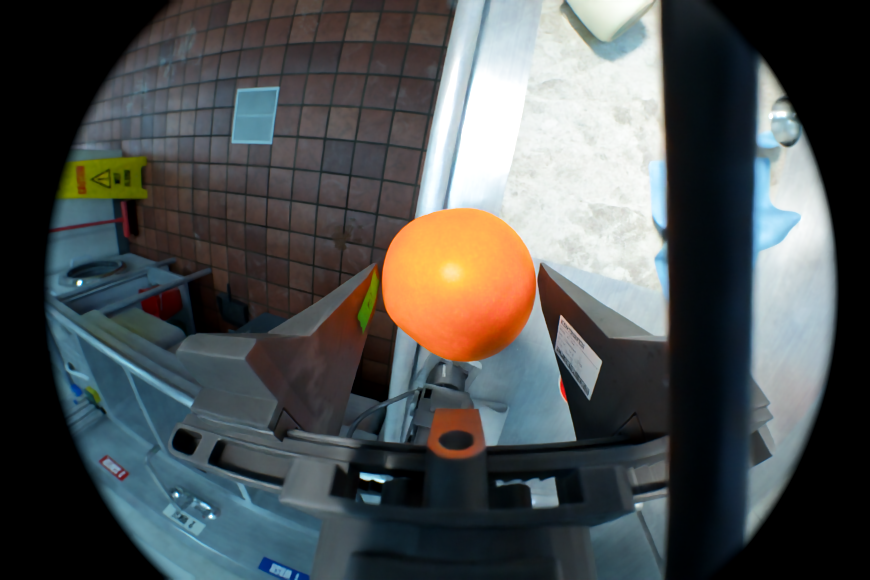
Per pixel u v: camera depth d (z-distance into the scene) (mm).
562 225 369
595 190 347
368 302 115
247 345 55
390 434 479
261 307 1528
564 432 496
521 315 111
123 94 1135
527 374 459
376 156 1176
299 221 1319
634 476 53
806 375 255
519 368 456
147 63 1058
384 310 1427
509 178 358
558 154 338
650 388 53
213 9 941
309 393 77
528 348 442
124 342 693
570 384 95
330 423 90
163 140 1233
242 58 1045
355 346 107
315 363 80
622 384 65
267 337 62
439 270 100
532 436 507
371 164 1190
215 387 63
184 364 57
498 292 101
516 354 448
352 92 1083
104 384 815
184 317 1377
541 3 269
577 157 336
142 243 1514
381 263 1344
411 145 1144
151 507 658
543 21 276
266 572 640
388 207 1249
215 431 62
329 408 89
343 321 96
